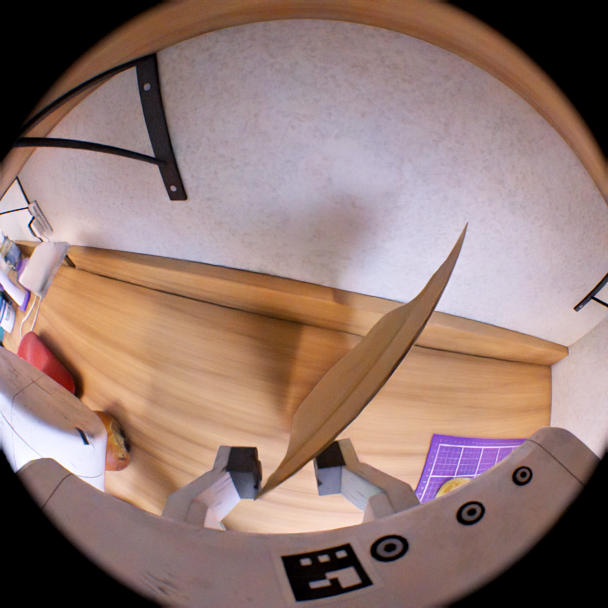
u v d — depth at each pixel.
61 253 0.173
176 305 0.347
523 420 0.261
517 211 0.127
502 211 0.136
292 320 0.347
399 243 0.208
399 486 0.050
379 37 0.056
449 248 0.194
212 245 0.268
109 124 0.111
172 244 0.279
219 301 0.344
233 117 0.127
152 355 0.306
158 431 0.254
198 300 0.359
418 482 0.235
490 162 0.106
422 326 0.080
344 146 0.139
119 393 0.270
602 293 0.108
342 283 0.284
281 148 0.149
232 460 0.069
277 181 0.177
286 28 0.058
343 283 0.284
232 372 0.306
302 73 0.092
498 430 0.260
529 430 0.247
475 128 0.090
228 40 0.065
